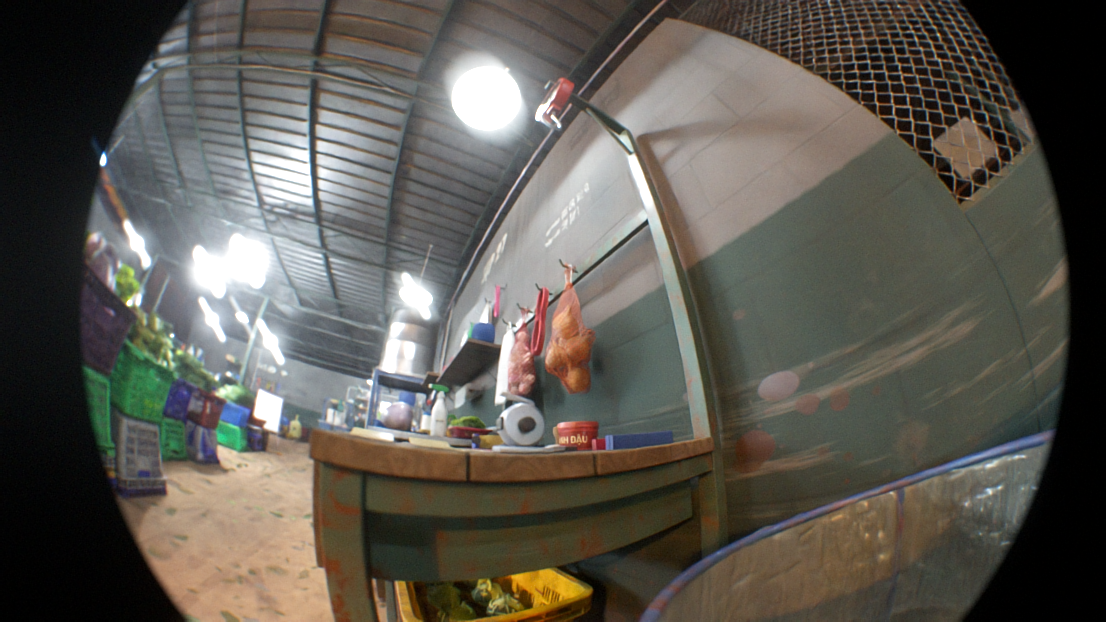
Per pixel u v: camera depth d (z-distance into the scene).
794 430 0.319
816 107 0.332
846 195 0.298
